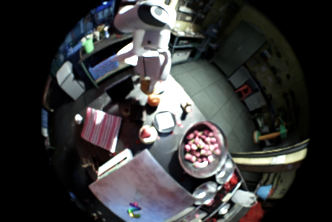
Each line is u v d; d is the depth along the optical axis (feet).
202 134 1.379
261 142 6.422
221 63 6.524
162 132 1.264
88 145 0.816
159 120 1.226
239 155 3.567
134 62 1.399
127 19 0.263
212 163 1.186
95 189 0.371
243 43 3.520
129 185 0.578
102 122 0.994
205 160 1.182
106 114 1.016
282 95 3.223
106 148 0.880
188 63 6.216
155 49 0.665
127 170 0.636
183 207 0.604
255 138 5.619
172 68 5.521
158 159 1.120
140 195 0.564
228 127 5.268
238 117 5.947
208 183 1.276
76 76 2.114
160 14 0.313
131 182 0.599
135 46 1.288
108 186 0.479
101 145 0.859
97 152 0.851
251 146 5.577
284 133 2.487
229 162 1.436
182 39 3.702
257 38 2.128
